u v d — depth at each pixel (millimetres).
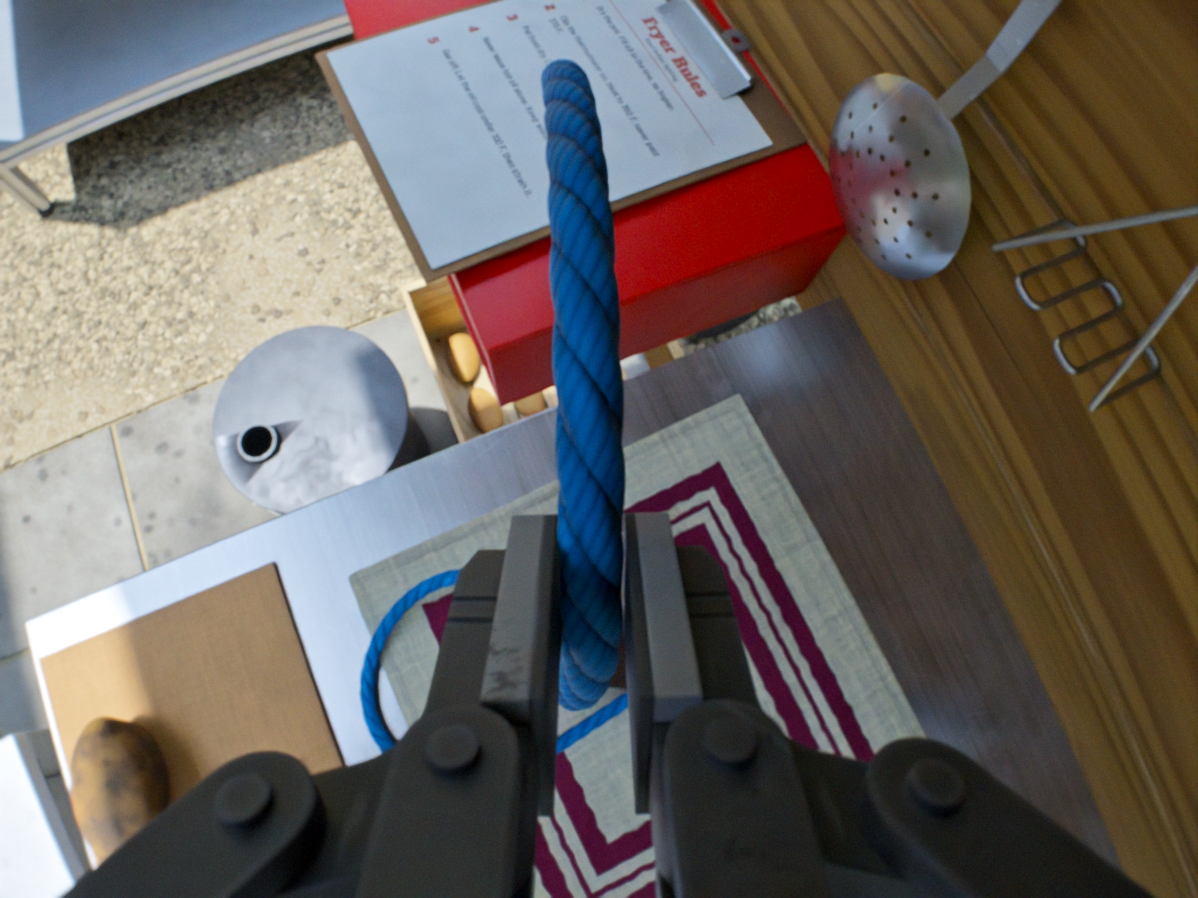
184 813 53
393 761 59
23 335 1363
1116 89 263
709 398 479
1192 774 353
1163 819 386
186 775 383
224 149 1524
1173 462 309
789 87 493
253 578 418
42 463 1293
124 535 1270
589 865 392
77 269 1416
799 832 53
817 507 464
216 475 1319
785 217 478
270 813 54
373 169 444
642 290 453
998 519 461
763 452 470
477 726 63
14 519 1257
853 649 439
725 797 56
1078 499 382
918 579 456
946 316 436
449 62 475
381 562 430
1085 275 321
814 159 495
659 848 66
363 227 1496
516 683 69
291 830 52
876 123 365
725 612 84
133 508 1294
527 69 481
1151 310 292
